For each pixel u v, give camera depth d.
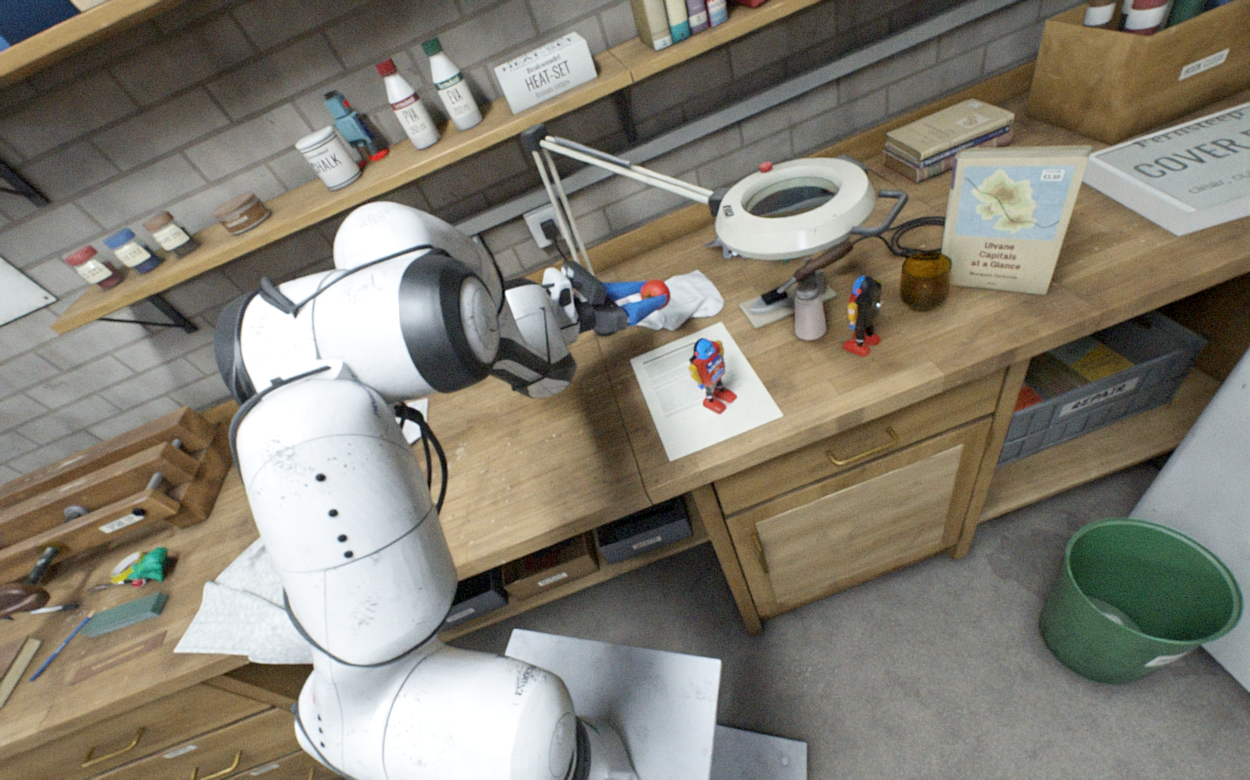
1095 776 1.133
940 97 1.322
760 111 1.245
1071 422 1.389
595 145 1.213
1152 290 0.840
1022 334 0.861
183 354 1.322
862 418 0.886
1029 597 1.387
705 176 1.320
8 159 0.994
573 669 0.777
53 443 1.404
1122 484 1.498
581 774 0.570
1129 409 1.414
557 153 1.206
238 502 1.221
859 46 1.199
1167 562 1.126
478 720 0.386
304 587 0.342
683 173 1.303
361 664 0.363
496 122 0.976
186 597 1.063
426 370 0.378
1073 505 1.501
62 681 1.014
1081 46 1.081
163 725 1.116
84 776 1.187
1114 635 1.047
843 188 0.647
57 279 1.147
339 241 0.450
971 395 0.981
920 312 0.960
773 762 1.311
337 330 0.369
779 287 1.077
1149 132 1.093
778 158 1.332
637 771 0.667
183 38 0.937
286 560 0.337
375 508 0.344
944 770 1.214
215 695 1.083
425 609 0.376
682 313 1.132
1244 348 1.352
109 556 1.238
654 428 0.974
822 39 1.172
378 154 1.060
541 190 1.222
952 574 1.480
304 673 1.228
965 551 1.471
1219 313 1.377
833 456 0.982
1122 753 1.144
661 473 0.900
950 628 1.395
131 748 1.076
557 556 1.720
